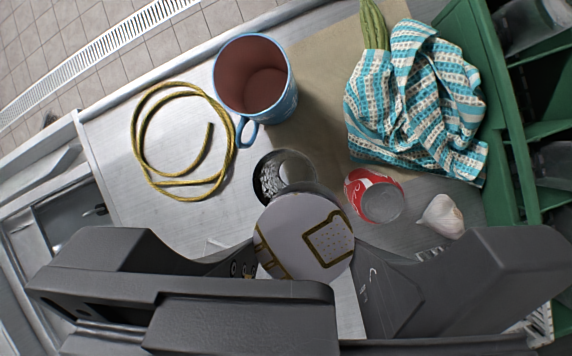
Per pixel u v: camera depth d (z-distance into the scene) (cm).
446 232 31.4
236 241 42.6
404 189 36.9
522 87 31.0
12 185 58.7
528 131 28.1
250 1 115.6
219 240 43.1
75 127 47.8
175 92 39.2
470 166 32.6
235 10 117.3
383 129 32.5
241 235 42.3
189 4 120.1
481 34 24.3
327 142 37.5
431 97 29.0
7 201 52.0
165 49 125.9
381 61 30.9
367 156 35.6
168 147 41.8
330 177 38.3
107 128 43.2
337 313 42.0
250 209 41.3
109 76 133.5
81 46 133.5
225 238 42.9
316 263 13.3
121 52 130.1
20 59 142.2
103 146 43.9
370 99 31.3
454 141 32.8
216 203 42.1
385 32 30.7
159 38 125.5
